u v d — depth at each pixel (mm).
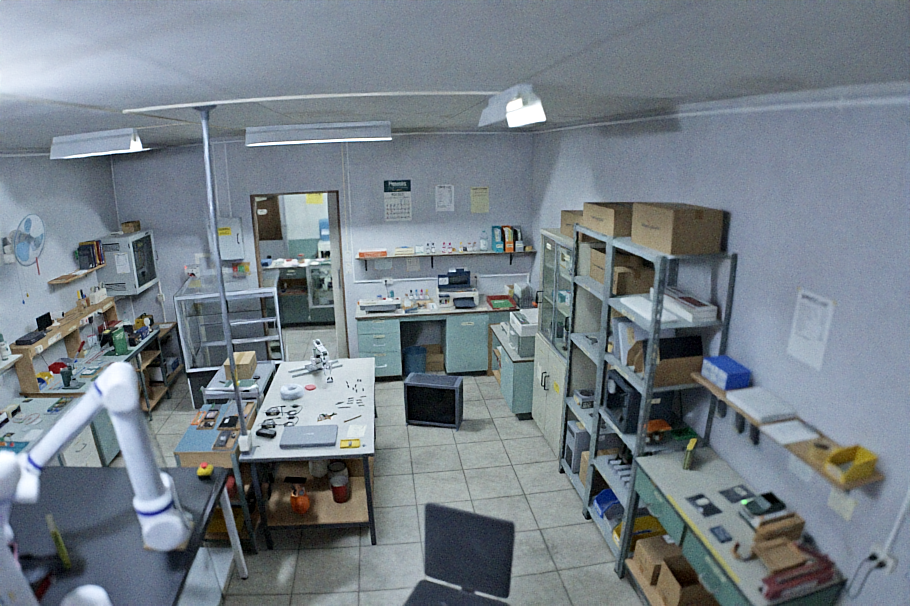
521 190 5908
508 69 1767
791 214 2016
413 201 5795
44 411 3280
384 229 5842
